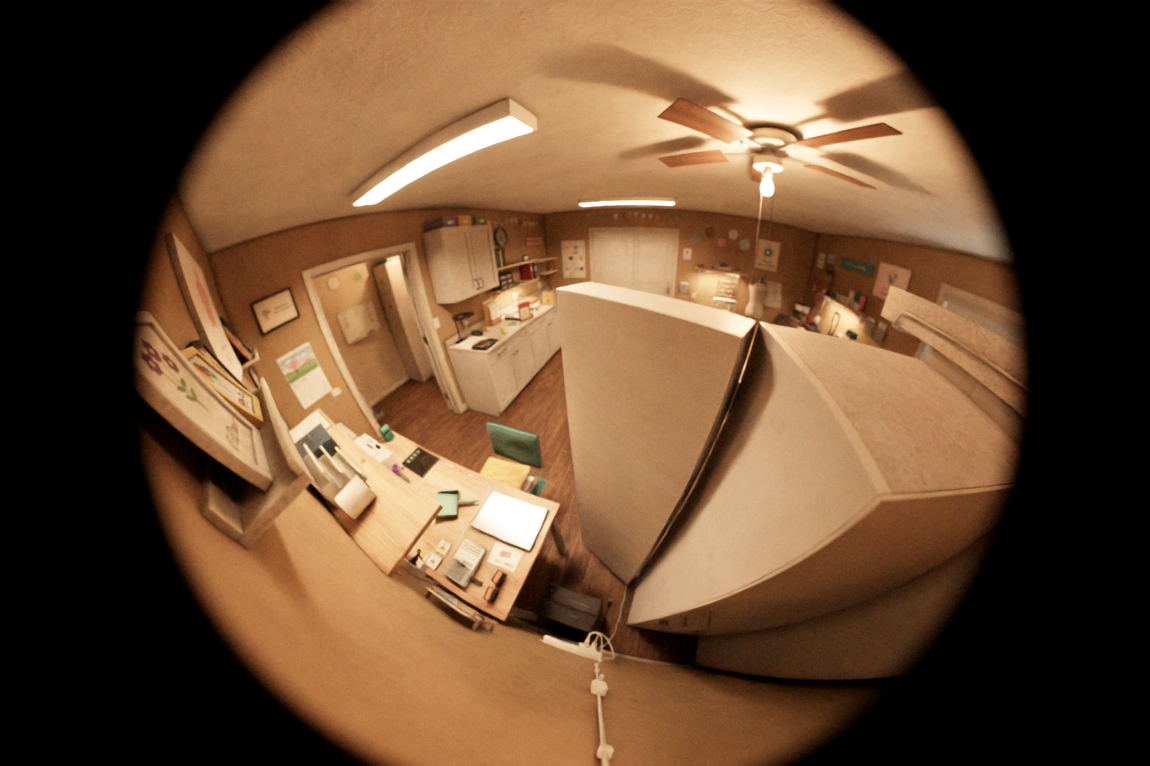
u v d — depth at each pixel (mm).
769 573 172
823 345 278
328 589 119
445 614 366
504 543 928
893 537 83
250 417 142
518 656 307
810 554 126
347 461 600
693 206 2777
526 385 3383
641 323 436
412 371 3533
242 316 599
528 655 345
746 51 183
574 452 913
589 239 3967
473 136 598
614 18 171
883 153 253
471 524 1000
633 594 1186
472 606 729
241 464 76
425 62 216
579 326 585
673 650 825
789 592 186
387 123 393
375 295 2808
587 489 972
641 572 1172
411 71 227
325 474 444
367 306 2712
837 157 450
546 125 692
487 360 2376
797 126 394
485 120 518
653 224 3504
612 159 1159
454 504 1082
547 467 2171
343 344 2445
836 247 2113
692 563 432
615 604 1138
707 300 3853
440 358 2435
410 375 3629
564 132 773
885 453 102
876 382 183
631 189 2037
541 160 1130
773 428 270
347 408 1457
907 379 177
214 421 69
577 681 253
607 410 630
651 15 152
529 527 985
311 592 90
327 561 176
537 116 609
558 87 435
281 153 224
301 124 187
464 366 2541
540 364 3561
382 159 612
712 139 715
